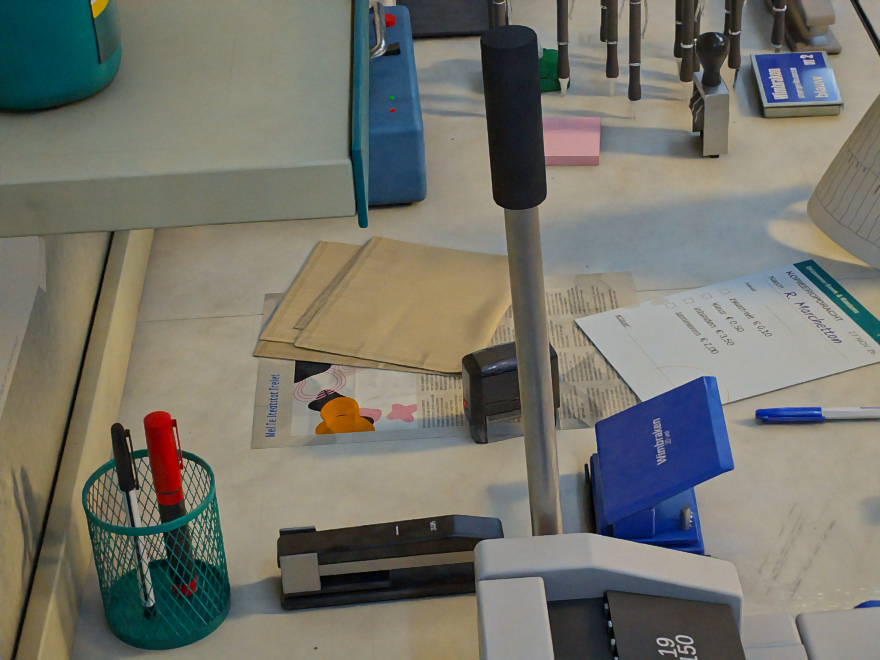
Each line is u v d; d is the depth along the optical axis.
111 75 0.608
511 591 1.032
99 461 1.310
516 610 1.019
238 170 0.565
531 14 1.965
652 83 1.814
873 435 1.328
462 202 1.639
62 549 1.175
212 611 1.206
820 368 1.397
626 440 1.249
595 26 1.931
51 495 1.233
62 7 0.583
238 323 1.494
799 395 1.373
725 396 1.374
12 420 1.137
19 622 1.125
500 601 1.026
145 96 0.608
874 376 1.388
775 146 1.694
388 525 1.205
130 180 0.565
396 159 1.605
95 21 0.593
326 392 1.407
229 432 1.371
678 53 1.805
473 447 1.341
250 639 1.185
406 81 1.661
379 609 1.202
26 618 1.123
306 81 0.611
